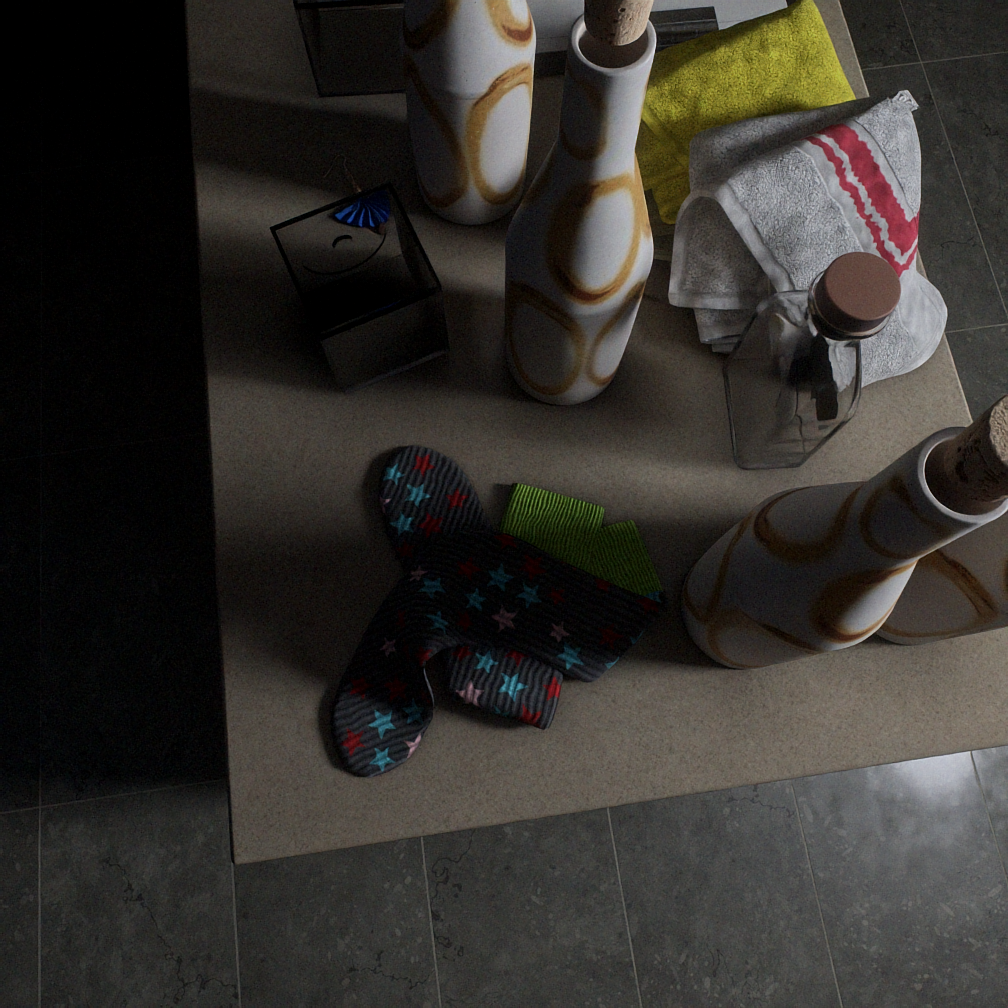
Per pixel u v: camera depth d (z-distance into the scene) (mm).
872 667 492
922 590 417
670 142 536
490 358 546
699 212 509
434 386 541
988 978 1276
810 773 477
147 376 1545
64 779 1355
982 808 1342
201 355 1556
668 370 544
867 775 1356
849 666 493
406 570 504
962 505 285
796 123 499
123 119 1697
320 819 470
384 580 507
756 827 1335
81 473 1495
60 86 1718
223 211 576
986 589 375
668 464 526
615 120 322
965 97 1709
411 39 445
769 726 484
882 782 1353
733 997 1270
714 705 487
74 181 1657
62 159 1671
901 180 495
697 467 526
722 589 406
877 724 484
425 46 439
